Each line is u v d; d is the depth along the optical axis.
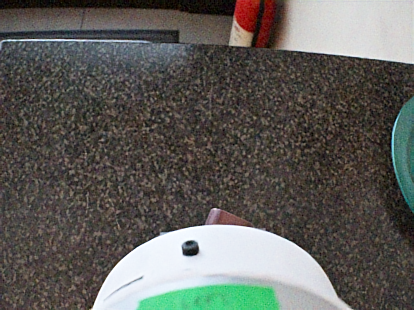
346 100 0.366
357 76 0.377
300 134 0.350
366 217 0.326
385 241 0.320
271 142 0.345
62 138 0.334
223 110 0.353
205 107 0.353
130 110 0.347
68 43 0.369
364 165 0.343
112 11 1.714
